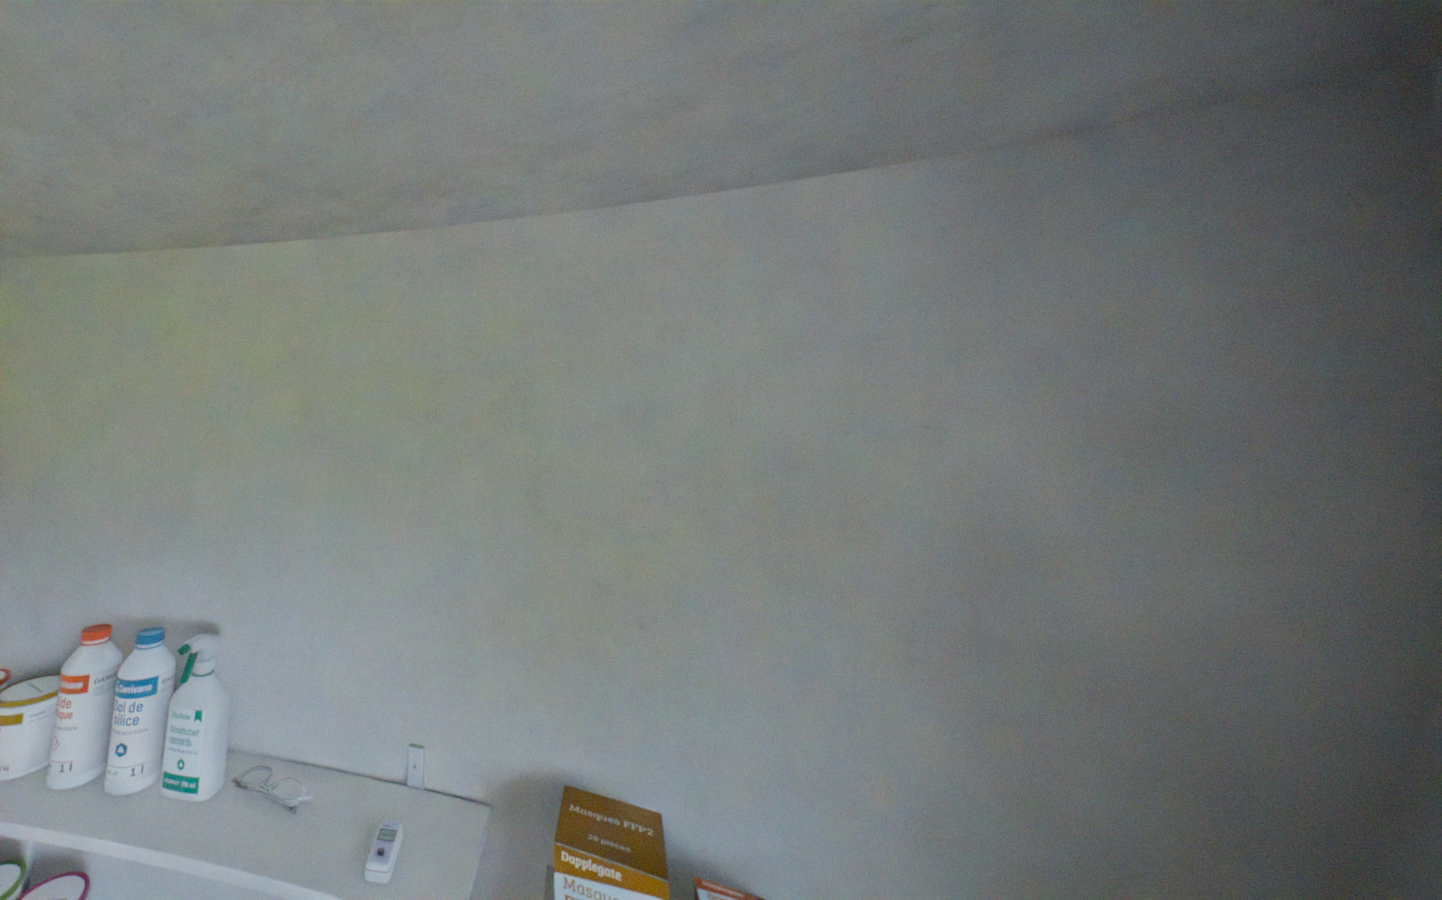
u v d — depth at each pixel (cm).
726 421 85.7
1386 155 71.4
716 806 84.1
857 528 80.6
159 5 55.5
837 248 83.0
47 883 104.5
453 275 99.9
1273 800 70.9
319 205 94.3
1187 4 59.2
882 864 78.9
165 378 117.8
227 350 113.6
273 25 56.5
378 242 104.7
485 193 88.2
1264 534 71.5
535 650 92.4
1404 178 71.0
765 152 77.5
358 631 101.9
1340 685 70.0
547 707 91.4
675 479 87.3
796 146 76.4
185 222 104.3
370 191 88.6
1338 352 71.0
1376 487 69.9
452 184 85.6
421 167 80.9
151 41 60.0
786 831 81.7
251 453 110.7
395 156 78.2
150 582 116.1
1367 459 70.2
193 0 54.5
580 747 89.7
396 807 90.7
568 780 90.0
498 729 93.6
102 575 119.6
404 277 102.8
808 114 69.8
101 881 114.6
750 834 82.9
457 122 70.2
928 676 78.0
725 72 62.2
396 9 53.9
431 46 58.1
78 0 56.0
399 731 98.6
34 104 72.5
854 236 82.6
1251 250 72.9
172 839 84.7
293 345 109.2
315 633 104.5
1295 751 70.6
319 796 93.1
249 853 81.6
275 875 77.8
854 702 80.0
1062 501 75.3
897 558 79.2
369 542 102.2
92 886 115.1
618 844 72.3
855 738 79.8
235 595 110.0
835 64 62.0
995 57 63.0
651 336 89.4
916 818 78.0
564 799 79.9
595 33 56.4
